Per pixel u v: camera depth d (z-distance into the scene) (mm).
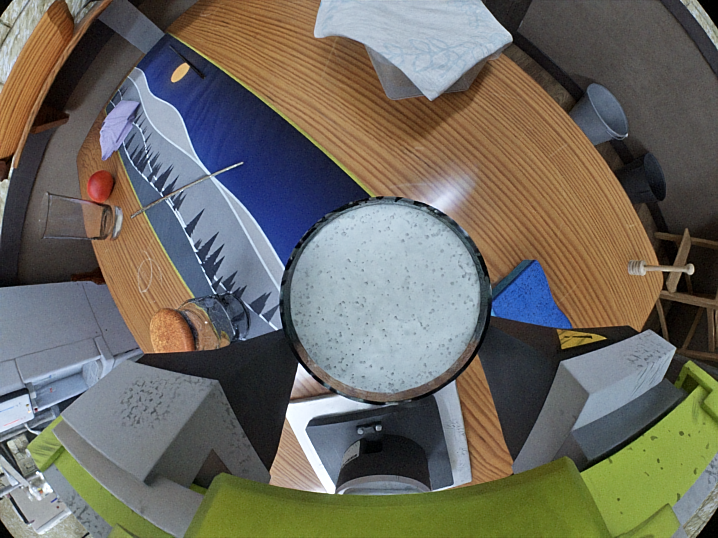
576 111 710
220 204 261
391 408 229
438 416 215
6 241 205
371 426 217
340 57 240
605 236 207
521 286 200
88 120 309
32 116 106
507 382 60
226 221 261
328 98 243
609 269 207
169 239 273
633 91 440
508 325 70
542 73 826
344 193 244
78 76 195
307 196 248
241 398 51
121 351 588
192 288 270
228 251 261
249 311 260
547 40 650
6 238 202
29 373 218
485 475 233
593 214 209
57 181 321
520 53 835
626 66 380
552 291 220
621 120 577
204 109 263
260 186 254
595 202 208
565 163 212
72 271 536
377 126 238
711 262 366
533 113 214
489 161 225
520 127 218
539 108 212
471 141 227
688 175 375
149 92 281
